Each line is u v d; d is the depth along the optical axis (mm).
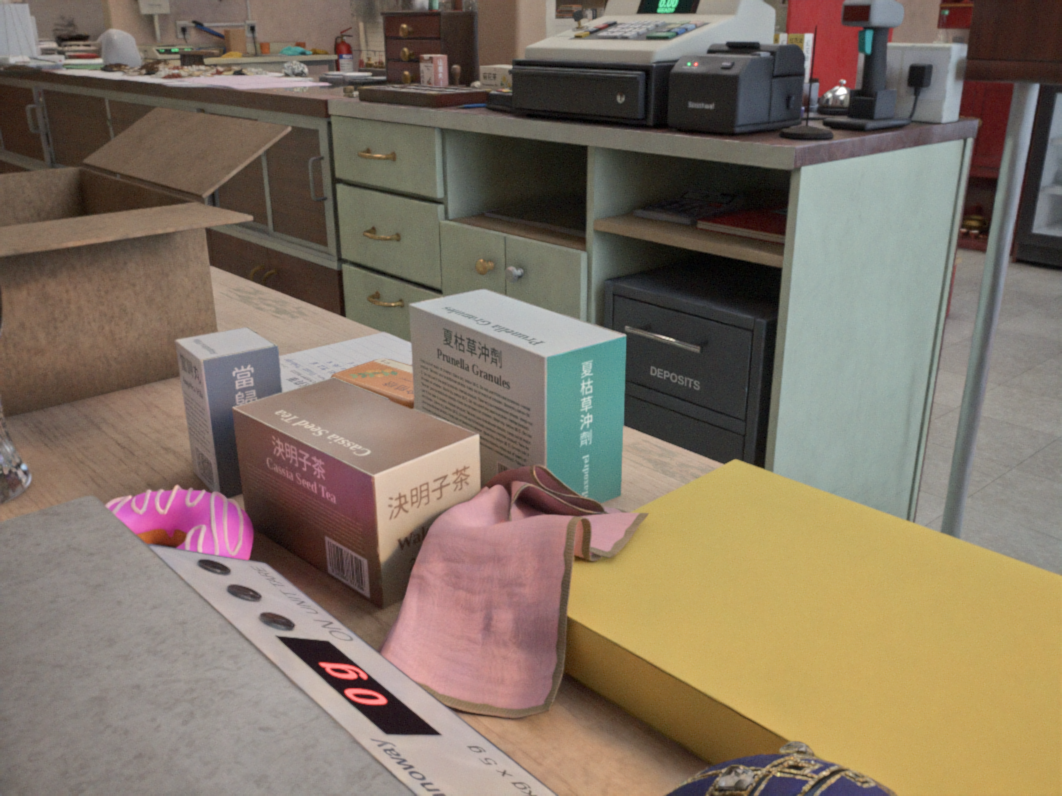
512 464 589
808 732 362
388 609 497
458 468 510
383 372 767
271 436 529
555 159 2304
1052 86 4400
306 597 440
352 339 914
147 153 927
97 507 396
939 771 343
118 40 3765
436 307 634
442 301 647
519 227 2052
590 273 1854
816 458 1731
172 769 257
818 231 1539
